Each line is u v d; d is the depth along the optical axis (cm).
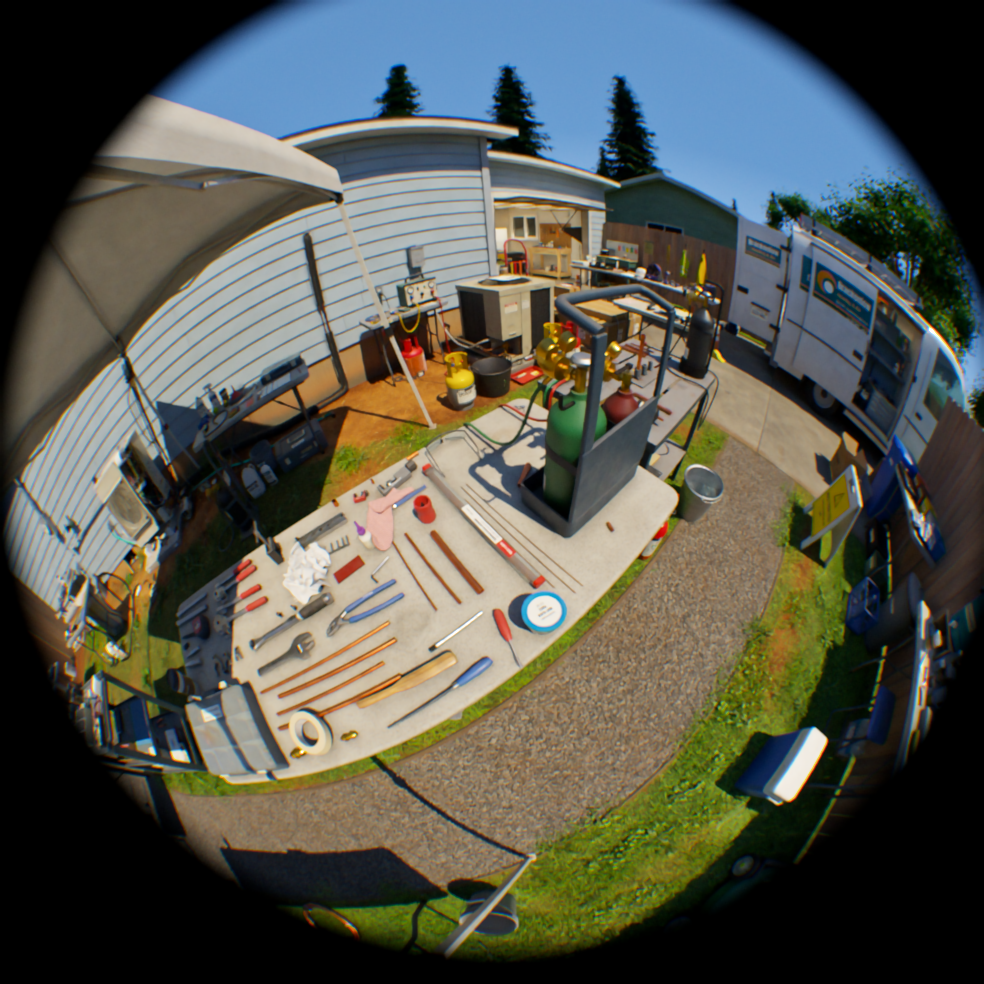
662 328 408.1
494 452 101.8
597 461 60.8
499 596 65.3
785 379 300.6
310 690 43.0
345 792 46.0
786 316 217.4
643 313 233.5
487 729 86.2
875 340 99.3
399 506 86.7
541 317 290.3
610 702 90.5
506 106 817.1
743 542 137.4
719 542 142.1
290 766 22.4
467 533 79.0
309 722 35.8
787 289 196.2
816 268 132.6
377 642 55.9
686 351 122.0
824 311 154.9
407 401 272.6
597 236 564.3
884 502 80.4
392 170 183.5
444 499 88.0
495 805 53.0
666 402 108.9
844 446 133.4
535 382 281.3
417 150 178.9
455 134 182.8
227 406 163.8
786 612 93.7
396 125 126.7
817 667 52.8
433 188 224.8
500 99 795.6
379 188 191.1
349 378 300.5
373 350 303.4
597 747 73.8
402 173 192.2
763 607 103.0
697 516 150.6
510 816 47.0
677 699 82.6
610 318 288.1
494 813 48.9
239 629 50.3
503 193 373.1
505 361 267.8
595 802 48.5
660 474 146.9
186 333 132.5
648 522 76.6
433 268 291.1
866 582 55.8
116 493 74.4
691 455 197.3
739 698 68.6
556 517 73.7
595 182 456.9
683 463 192.0
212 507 179.1
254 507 174.4
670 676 93.3
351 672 49.2
